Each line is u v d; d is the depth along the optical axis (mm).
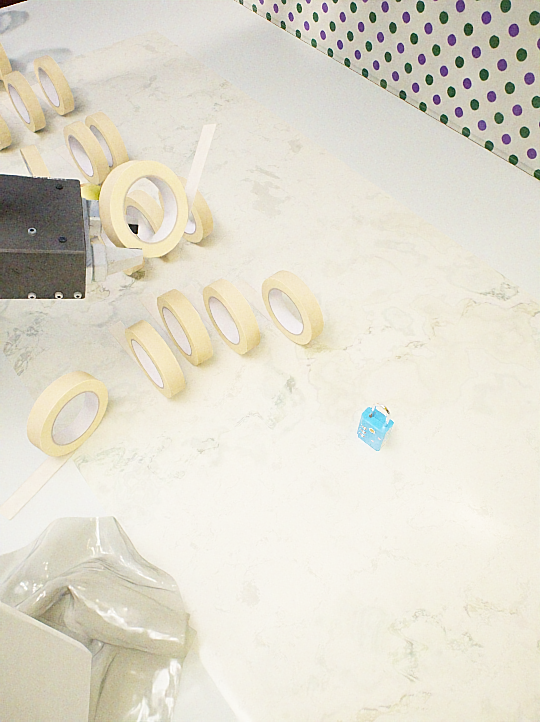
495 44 765
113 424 581
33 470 552
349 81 974
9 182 458
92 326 656
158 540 512
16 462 557
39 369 621
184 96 944
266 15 1103
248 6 1132
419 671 451
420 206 783
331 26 983
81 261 447
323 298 682
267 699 440
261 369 622
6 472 551
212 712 435
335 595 485
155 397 600
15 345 640
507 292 689
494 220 766
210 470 552
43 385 609
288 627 470
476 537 514
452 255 726
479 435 575
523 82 761
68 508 530
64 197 466
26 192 457
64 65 1002
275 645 462
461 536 515
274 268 712
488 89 808
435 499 535
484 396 602
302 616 475
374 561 501
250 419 585
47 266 443
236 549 507
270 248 733
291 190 801
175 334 626
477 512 528
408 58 890
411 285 695
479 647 462
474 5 760
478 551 507
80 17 1110
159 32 1075
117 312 669
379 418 541
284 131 885
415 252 729
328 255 725
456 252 729
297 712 435
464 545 510
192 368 622
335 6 953
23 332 651
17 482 545
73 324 658
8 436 573
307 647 461
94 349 637
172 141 869
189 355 605
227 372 619
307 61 1013
